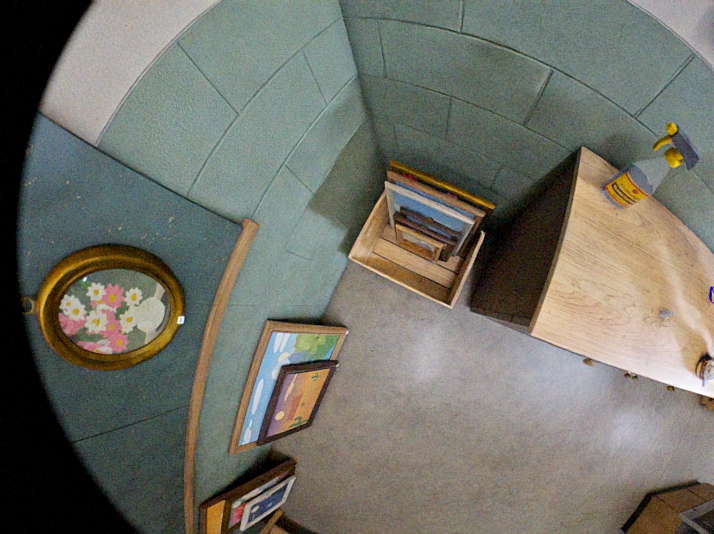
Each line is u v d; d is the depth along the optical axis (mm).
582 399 1091
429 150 877
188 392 344
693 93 195
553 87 398
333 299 1242
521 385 1133
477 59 424
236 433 575
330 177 774
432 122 712
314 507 873
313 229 814
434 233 1043
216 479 441
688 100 214
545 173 680
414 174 862
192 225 312
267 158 464
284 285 755
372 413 1096
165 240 257
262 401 723
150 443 183
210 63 212
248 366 646
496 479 973
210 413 447
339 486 946
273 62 331
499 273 917
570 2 213
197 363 380
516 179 791
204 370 397
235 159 374
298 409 931
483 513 892
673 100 239
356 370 1155
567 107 425
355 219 1145
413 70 528
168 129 202
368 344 1190
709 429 838
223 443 513
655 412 1006
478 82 487
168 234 261
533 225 739
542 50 331
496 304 762
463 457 1026
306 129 545
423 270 1275
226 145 336
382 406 1108
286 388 822
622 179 385
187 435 316
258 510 602
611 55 257
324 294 1141
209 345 411
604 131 418
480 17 320
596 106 376
